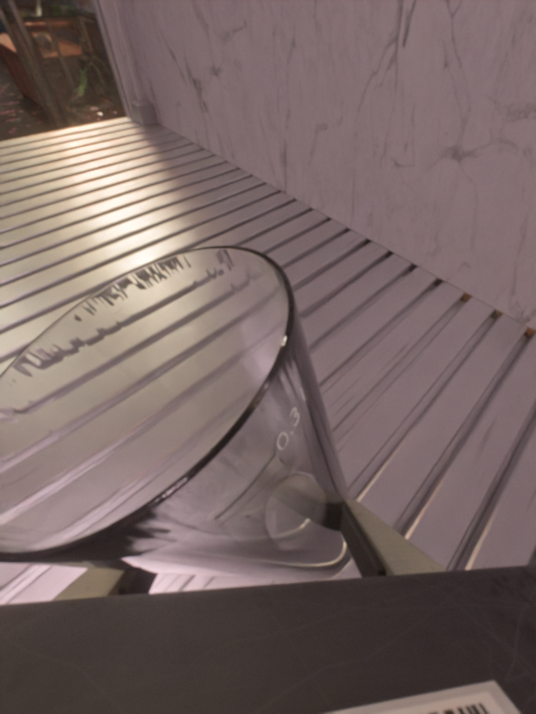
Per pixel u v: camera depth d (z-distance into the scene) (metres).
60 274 0.326
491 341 0.295
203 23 0.403
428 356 0.280
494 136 0.248
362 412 0.254
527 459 0.224
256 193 0.459
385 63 0.276
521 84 0.221
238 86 0.418
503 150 0.249
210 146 0.540
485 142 0.254
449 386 0.260
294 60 0.338
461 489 0.209
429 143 0.285
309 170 0.407
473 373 0.270
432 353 0.282
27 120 2.621
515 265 0.288
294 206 0.440
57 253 0.348
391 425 0.235
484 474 0.216
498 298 0.316
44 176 0.462
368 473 0.224
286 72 0.354
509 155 0.248
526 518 0.199
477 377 0.267
